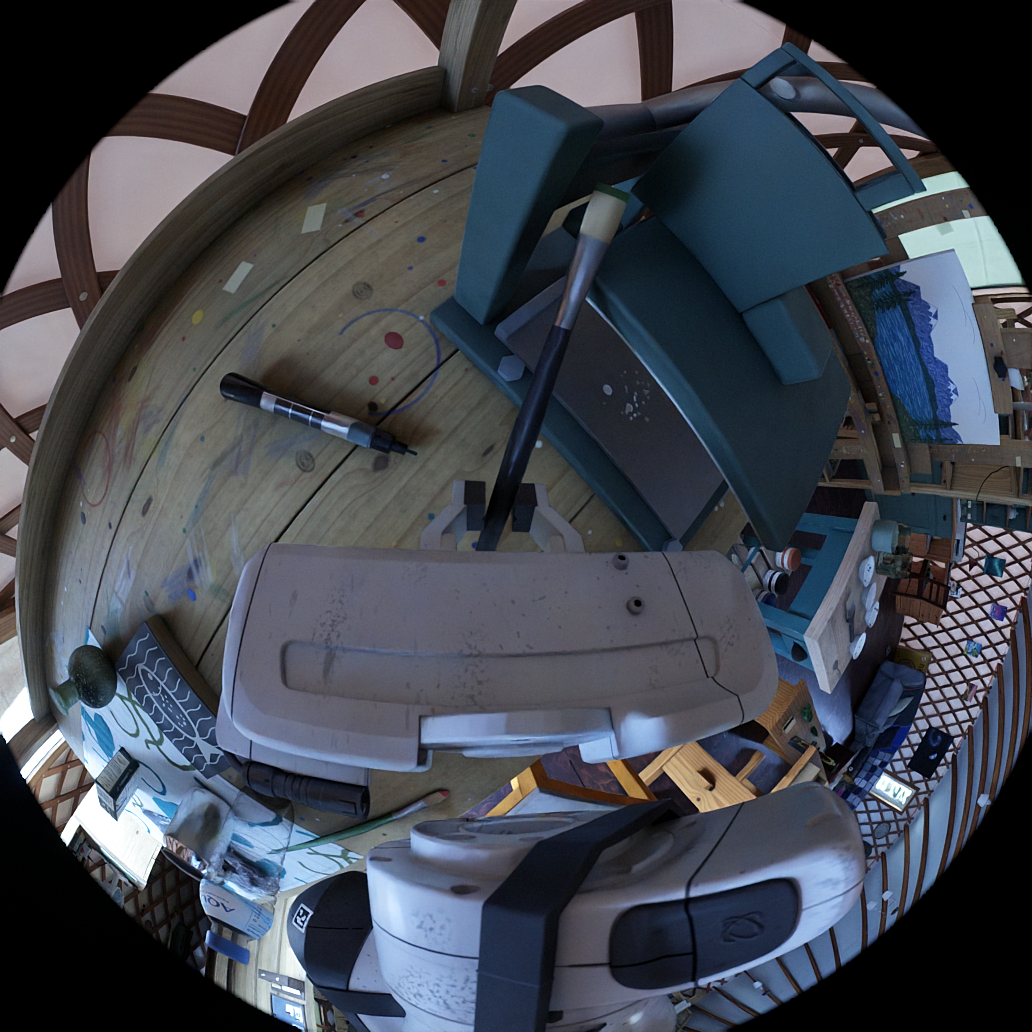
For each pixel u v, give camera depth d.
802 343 0.109
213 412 0.175
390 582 0.107
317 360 0.191
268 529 0.194
